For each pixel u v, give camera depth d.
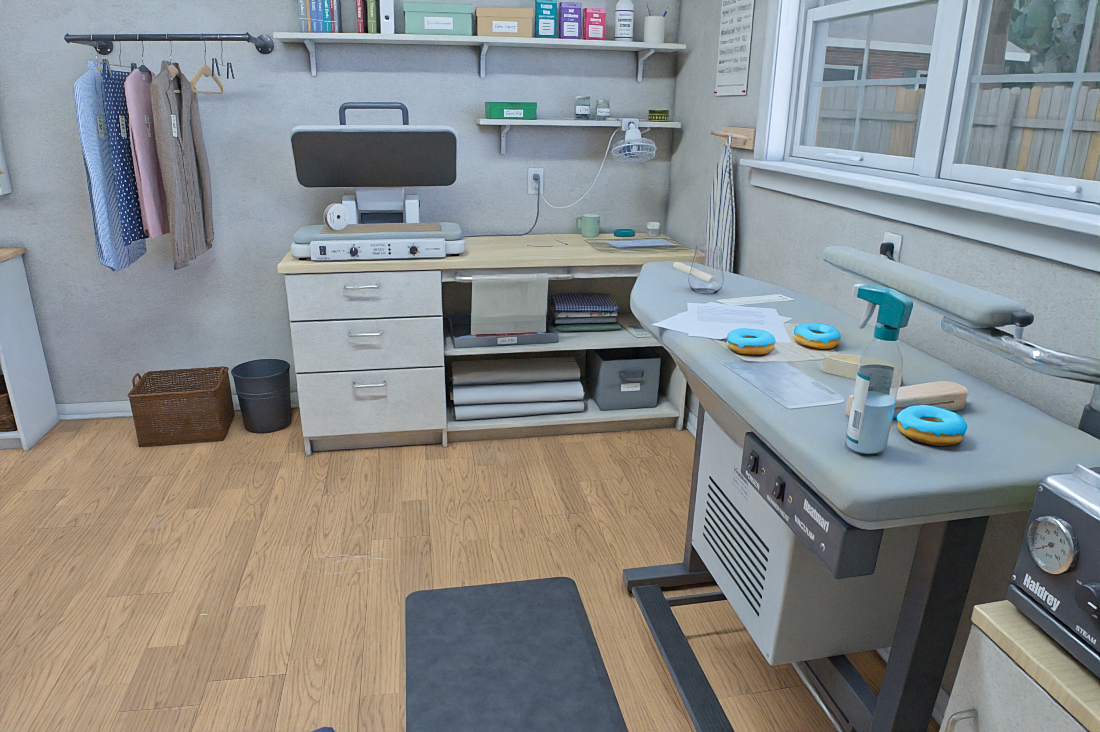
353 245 2.642
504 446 3.018
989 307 1.162
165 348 3.174
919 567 1.097
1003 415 1.143
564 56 3.075
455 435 3.037
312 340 2.720
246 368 3.161
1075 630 0.785
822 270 2.114
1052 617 0.826
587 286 3.405
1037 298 1.357
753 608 1.440
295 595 2.067
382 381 2.829
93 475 2.698
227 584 2.104
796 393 1.216
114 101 2.424
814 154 2.254
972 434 1.072
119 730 1.580
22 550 2.220
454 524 2.447
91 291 3.029
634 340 3.054
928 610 1.092
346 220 2.757
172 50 2.778
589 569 2.220
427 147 2.787
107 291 3.042
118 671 1.753
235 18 2.783
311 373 2.769
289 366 3.113
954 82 1.636
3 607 1.957
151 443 2.934
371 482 2.707
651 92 3.198
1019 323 1.128
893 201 1.753
